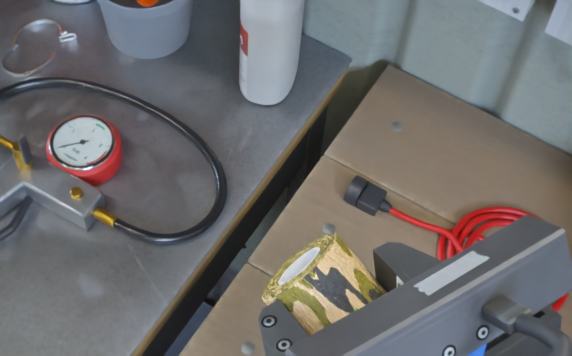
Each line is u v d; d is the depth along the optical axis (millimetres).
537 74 822
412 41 883
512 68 847
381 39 915
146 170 858
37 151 864
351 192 806
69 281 791
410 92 901
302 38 959
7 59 924
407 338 337
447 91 909
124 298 785
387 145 864
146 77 920
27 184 813
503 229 375
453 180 846
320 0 912
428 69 900
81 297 783
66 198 807
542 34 783
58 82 900
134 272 799
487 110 914
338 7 906
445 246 807
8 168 821
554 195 843
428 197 834
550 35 779
